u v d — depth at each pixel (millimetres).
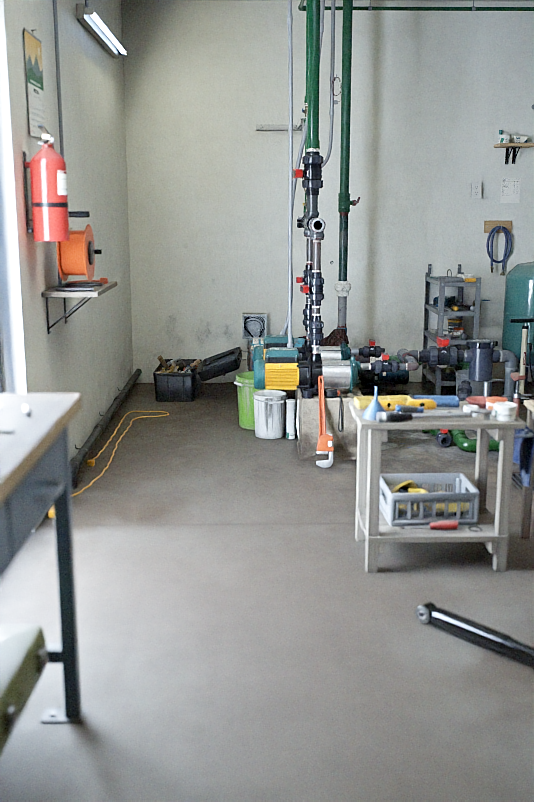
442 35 6152
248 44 6143
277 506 3901
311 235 4512
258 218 6398
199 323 6554
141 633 2738
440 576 3160
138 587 3070
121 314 6028
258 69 6179
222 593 3021
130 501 3969
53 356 3947
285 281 6498
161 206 6368
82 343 4628
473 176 6360
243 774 2056
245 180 6339
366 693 2399
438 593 3020
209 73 6179
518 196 6392
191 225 6400
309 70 4699
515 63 6199
